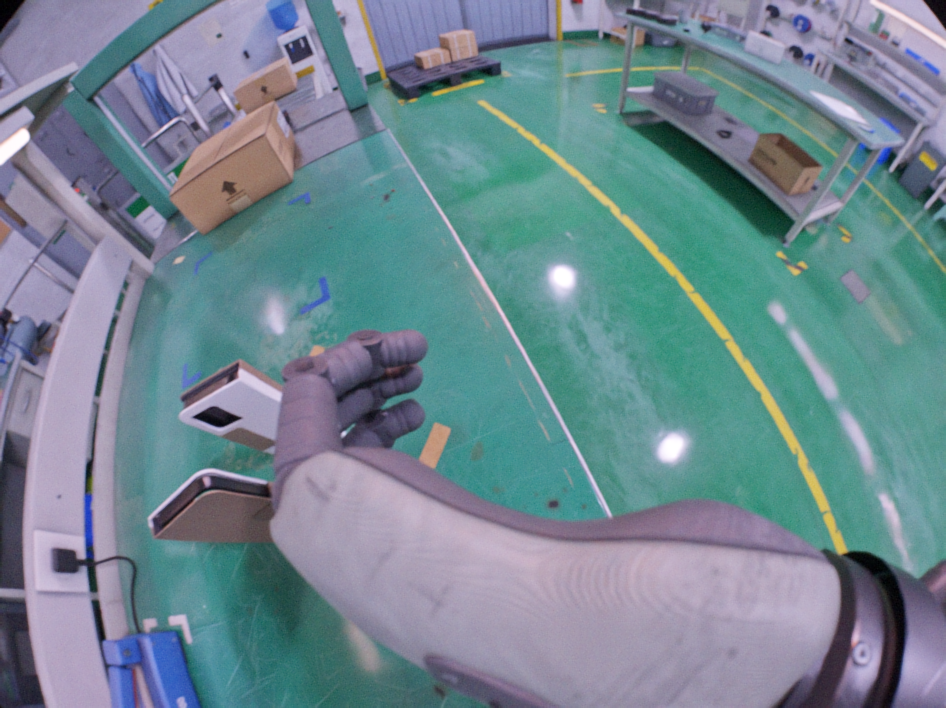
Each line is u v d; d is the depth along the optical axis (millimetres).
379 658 250
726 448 984
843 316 1085
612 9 2733
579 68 2503
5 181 880
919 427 762
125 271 507
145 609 277
